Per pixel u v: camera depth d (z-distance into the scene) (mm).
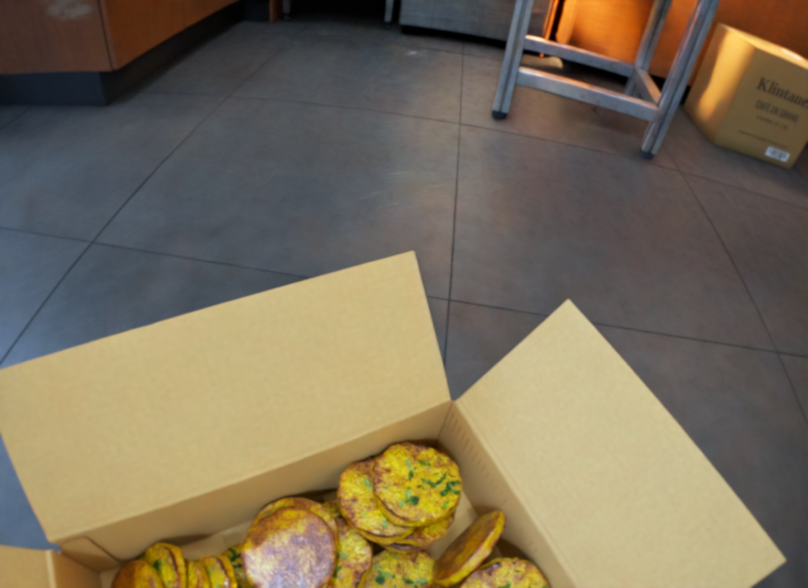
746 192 1070
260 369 362
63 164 856
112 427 316
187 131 973
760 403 590
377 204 830
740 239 898
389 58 1404
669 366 629
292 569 349
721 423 563
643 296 730
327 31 1581
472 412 423
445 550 416
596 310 696
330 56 1376
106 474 314
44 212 741
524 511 368
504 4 1475
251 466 362
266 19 1656
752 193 1072
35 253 666
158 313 611
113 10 895
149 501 328
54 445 297
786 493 486
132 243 704
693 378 616
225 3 1427
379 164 927
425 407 425
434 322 649
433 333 423
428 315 420
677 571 279
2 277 621
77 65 974
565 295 713
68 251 677
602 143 1127
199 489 345
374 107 1121
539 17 1487
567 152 1061
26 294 604
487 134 1075
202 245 715
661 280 764
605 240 827
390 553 412
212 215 769
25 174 824
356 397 396
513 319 667
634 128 1239
